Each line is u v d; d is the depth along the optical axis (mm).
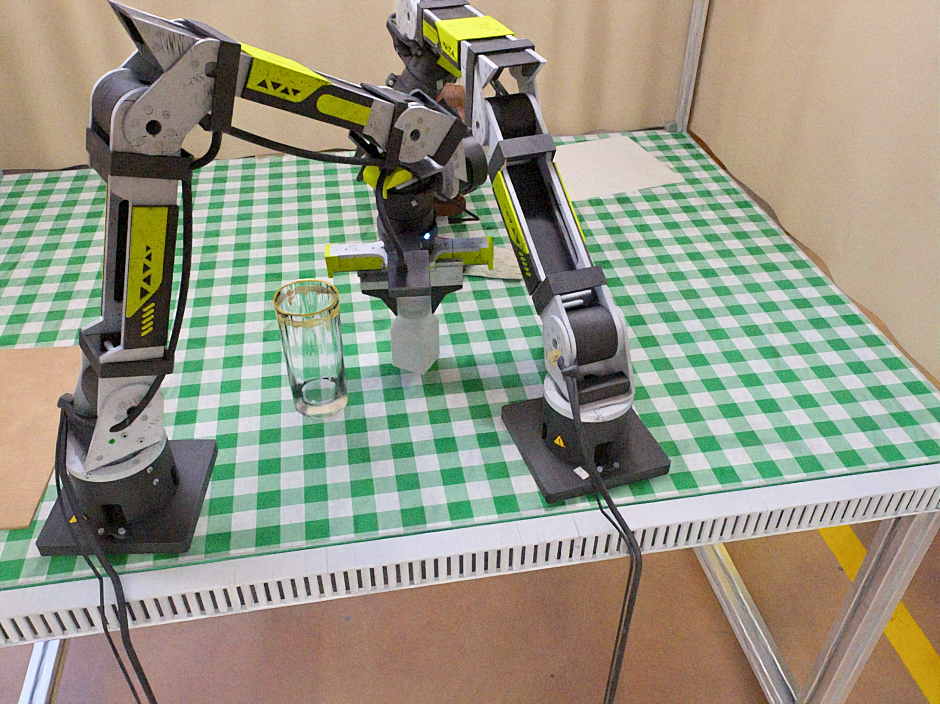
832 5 1112
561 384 833
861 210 1088
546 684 1602
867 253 1091
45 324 1078
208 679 1608
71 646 1664
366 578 788
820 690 1215
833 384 986
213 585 757
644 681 1608
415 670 1625
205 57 623
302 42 1391
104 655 1648
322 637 1682
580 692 1589
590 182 1415
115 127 614
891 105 1010
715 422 932
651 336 1062
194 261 1205
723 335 1064
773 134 1309
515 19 1442
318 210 1332
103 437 737
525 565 821
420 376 995
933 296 981
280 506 830
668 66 1541
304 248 1236
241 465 875
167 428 920
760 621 1462
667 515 826
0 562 773
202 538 797
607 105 1571
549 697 1581
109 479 753
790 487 857
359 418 935
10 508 821
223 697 1578
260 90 662
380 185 778
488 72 845
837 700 1223
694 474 867
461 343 1048
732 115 1426
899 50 993
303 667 1629
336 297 862
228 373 998
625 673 1621
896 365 1016
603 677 1614
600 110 1577
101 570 767
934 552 1861
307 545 791
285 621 1712
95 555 780
